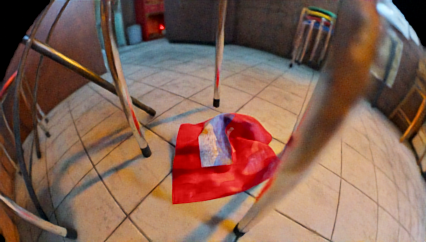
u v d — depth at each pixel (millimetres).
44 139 351
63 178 262
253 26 1117
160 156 337
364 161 374
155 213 252
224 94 540
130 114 228
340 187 306
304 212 267
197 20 1026
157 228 235
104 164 309
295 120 469
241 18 1102
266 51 1266
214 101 457
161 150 348
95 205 240
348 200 282
